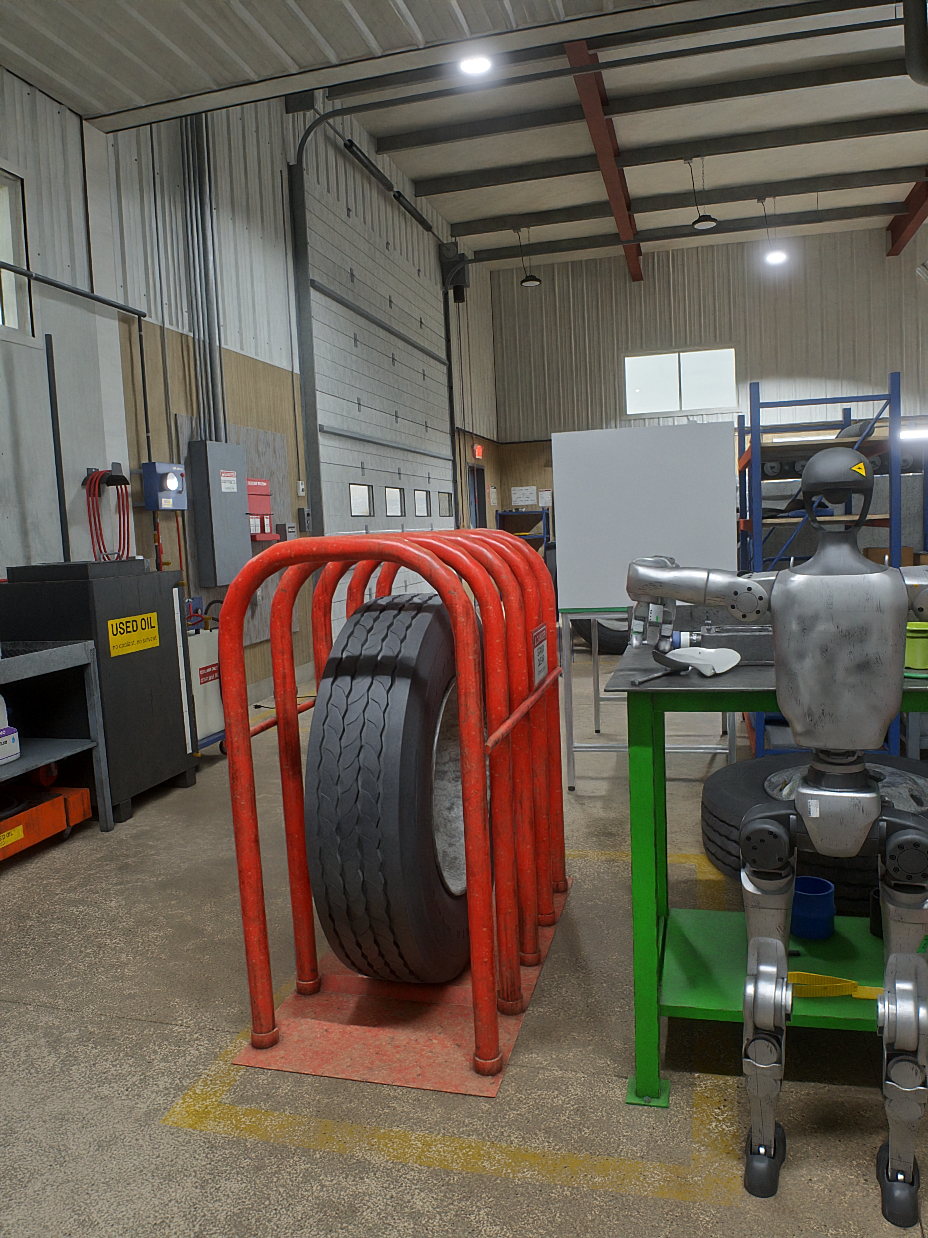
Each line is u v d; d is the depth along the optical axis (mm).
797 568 1400
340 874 1949
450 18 3972
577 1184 1581
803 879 2179
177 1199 1580
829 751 1462
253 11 3825
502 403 14517
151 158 5337
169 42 4016
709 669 1737
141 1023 2195
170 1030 2159
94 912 2887
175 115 4718
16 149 4232
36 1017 2235
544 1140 1706
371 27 4013
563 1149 1677
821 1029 2027
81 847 3526
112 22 3825
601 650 8332
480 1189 1581
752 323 13393
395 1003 2241
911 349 12870
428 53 4238
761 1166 1530
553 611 2788
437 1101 1844
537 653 2392
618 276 13809
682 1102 1798
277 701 2224
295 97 7069
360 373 8499
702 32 7052
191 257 5776
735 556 3685
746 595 1434
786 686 1406
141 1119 1815
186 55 4149
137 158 5197
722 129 9254
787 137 9354
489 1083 1891
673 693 1706
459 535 2319
